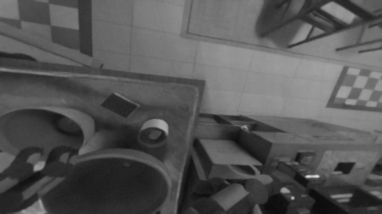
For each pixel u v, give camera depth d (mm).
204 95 1440
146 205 368
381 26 1553
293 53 1470
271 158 663
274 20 1335
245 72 1443
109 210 361
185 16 1194
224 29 1280
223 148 768
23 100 331
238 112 1569
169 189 328
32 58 871
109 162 406
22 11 1007
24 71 256
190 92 396
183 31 1225
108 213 355
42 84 328
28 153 157
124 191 404
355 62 1641
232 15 1256
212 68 1371
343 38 1521
